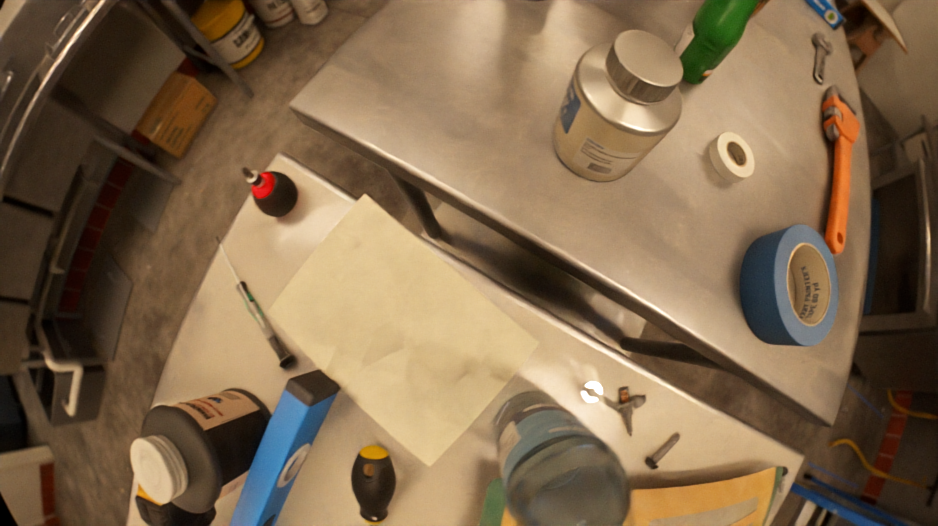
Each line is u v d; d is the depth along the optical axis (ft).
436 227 2.747
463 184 0.902
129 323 3.510
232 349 0.846
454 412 0.851
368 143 0.923
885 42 3.646
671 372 3.670
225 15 3.383
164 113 3.466
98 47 2.255
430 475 0.810
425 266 0.930
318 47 4.543
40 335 1.989
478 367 0.880
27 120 1.082
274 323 0.873
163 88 3.576
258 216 0.937
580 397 0.875
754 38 1.118
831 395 0.786
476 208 0.897
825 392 0.789
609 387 0.883
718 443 0.849
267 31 4.667
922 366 1.870
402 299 0.908
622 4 1.091
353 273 0.915
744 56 1.078
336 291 0.902
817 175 0.970
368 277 0.915
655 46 0.569
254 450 0.668
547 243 0.876
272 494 0.619
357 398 0.840
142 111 3.735
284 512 0.744
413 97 0.957
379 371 0.864
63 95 1.668
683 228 0.896
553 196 0.902
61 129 1.616
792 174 0.960
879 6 2.923
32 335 2.220
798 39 1.170
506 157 0.921
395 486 0.744
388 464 0.740
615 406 0.691
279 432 0.641
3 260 1.164
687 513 0.663
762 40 1.122
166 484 0.391
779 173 0.956
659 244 0.883
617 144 0.697
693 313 0.845
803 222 0.921
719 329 0.837
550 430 0.528
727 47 0.778
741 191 0.931
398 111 0.946
